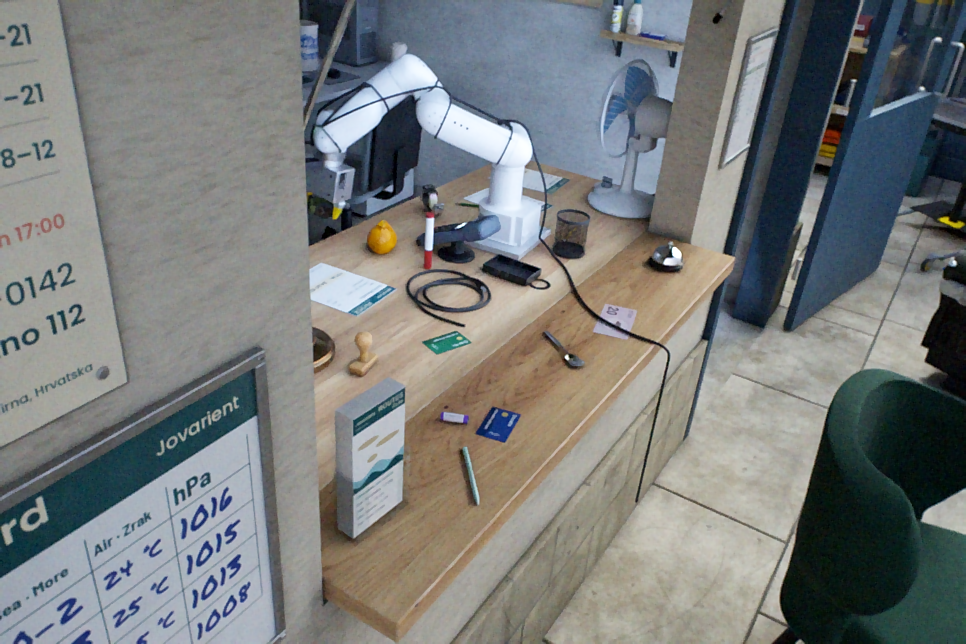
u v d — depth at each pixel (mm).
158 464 728
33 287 567
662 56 3510
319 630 1098
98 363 635
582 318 1716
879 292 4002
